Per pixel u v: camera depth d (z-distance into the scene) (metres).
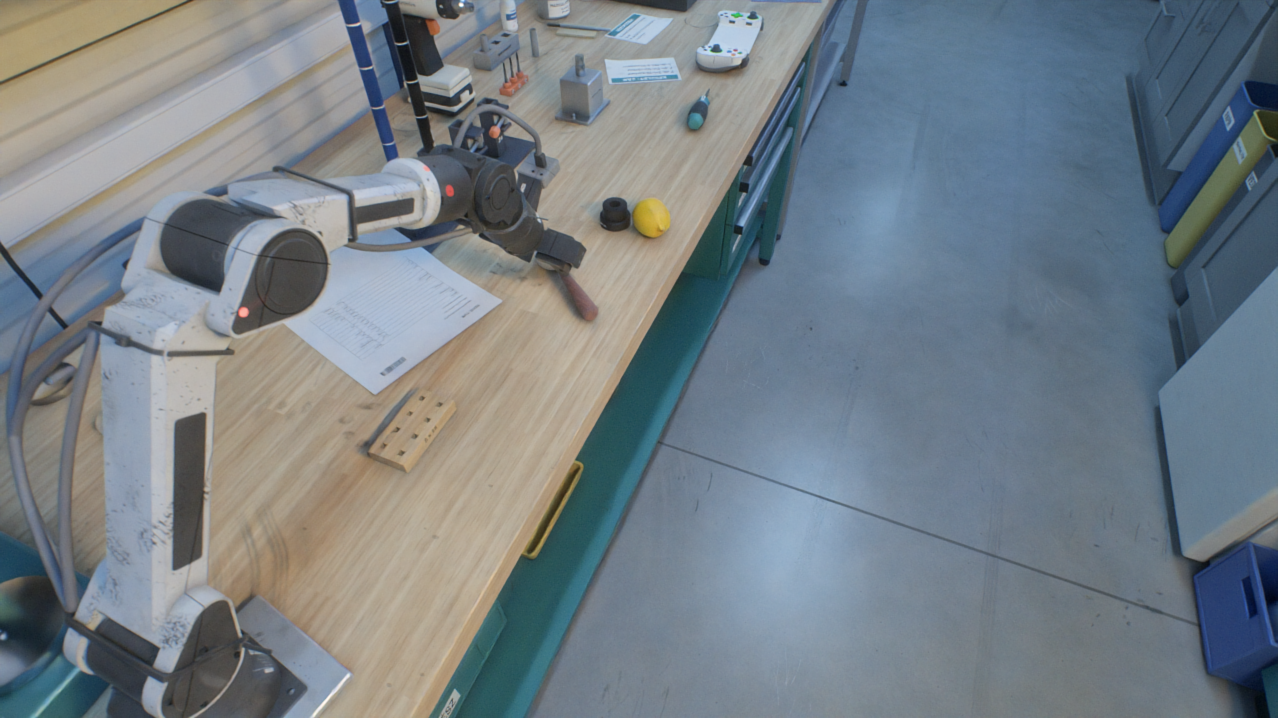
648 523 1.650
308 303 0.426
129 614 0.425
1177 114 2.474
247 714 0.512
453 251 0.956
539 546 1.353
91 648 0.434
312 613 0.604
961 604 1.510
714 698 1.379
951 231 2.444
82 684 0.536
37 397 0.761
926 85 3.226
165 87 0.970
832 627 1.476
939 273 2.285
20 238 0.822
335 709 0.550
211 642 0.439
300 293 0.415
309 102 1.213
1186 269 2.042
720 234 1.600
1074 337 2.076
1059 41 3.562
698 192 1.053
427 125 0.924
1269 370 1.434
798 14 1.538
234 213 0.401
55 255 0.898
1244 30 2.143
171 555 0.411
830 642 1.454
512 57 1.390
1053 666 1.419
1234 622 1.370
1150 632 1.466
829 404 1.901
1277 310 1.468
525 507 0.676
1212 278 1.897
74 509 0.677
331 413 0.758
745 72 1.338
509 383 0.787
